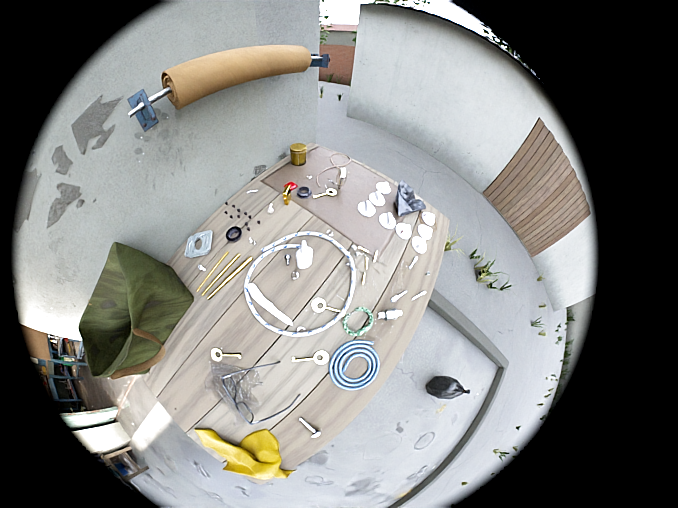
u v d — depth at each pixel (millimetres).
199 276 418
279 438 236
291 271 425
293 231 474
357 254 431
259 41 169
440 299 1026
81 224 127
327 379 313
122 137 135
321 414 272
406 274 417
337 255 443
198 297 393
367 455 575
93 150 86
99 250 198
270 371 322
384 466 467
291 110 475
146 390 722
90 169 101
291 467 183
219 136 354
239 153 455
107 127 86
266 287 408
